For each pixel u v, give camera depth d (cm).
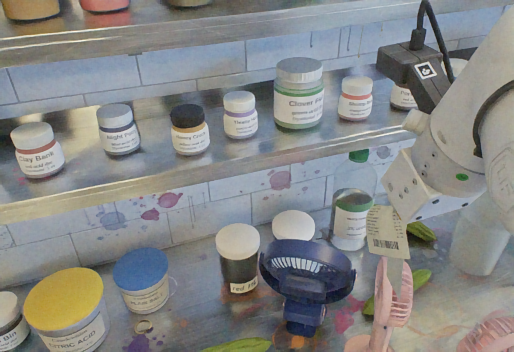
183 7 57.3
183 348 75.9
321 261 66.3
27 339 78.4
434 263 91.5
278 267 69.9
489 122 24.7
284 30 56.9
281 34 57.0
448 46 92.7
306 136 71.2
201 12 54.9
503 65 24.4
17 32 48.4
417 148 34.6
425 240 97.3
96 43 50.1
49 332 69.1
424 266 90.8
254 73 80.8
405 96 76.6
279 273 71.9
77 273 76.8
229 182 93.2
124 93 74.7
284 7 56.2
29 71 67.9
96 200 61.6
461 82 28.5
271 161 68.3
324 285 69.4
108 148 66.3
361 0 58.4
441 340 76.2
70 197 60.0
